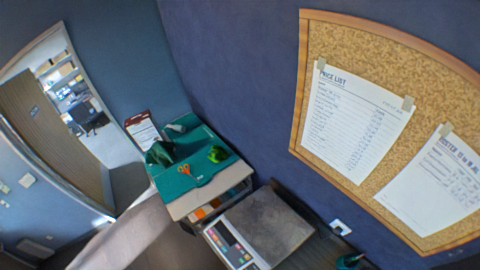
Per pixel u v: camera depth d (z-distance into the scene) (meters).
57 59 1.982
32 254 0.735
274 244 0.591
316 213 0.679
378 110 0.247
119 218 1.659
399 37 0.146
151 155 1.067
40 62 1.815
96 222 1.445
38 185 0.802
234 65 0.588
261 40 0.412
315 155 0.478
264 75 0.492
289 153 0.617
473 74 0.064
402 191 0.256
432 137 0.166
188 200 0.891
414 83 0.165
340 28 0.223
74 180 1.222
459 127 0.114
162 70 1.157
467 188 0.104
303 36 0.291
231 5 0.403
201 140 1.197
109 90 0.978
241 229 0.657
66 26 0.532
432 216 0.186
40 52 1.701
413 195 0.230
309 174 0.578
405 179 0.242
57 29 0.515
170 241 1.467
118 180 2.091
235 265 0.583
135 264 1.250
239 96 0.690
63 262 1.052
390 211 0.305
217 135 1.294
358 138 0.317
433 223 0.182
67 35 0.570
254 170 1.045
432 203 0.185
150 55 1.032
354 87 0.268
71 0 0.447
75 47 0.655
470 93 0.080
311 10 0.238
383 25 0.156
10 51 0.295
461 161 0.117
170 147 1.090
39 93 1.021
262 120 0.649
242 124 0.818
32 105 0.866
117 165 2.303
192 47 0.784
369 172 0.327
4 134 0.452
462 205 0.112
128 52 0.920
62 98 2.598
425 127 0.175
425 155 0.187
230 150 1.102
